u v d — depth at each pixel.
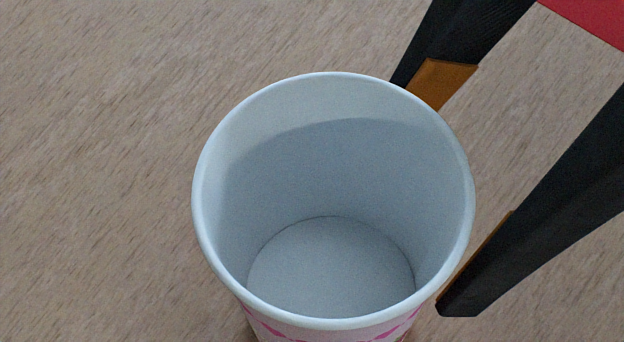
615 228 0.432
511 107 0.449
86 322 0.421
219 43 0.460
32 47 0.460
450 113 0.449
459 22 0.377
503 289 0.376
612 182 0.337
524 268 0.369
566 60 0.456
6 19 0.464
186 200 0.437
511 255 0.360
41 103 0.451
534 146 0.444
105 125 0.448
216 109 0.450
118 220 0.434
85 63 0.457
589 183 0.337
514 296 0.423
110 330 0.420
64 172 0.441
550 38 0.460
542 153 0.443
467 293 0.371
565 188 0.342
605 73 0.454
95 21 0.464
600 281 0.425
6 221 0.434
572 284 0.424
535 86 0.452
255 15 0.464
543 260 0.368
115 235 0.432
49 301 0.423
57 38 0.461
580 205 0.344
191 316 0.421
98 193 0.438
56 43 0.460
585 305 0.422
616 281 0.425
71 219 0.434
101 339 0.418
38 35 0.462
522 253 0.360
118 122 0.448
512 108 0.449
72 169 0.442
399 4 0.465
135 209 0.436
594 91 0.452
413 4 0.465
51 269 0.428
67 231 0.433
